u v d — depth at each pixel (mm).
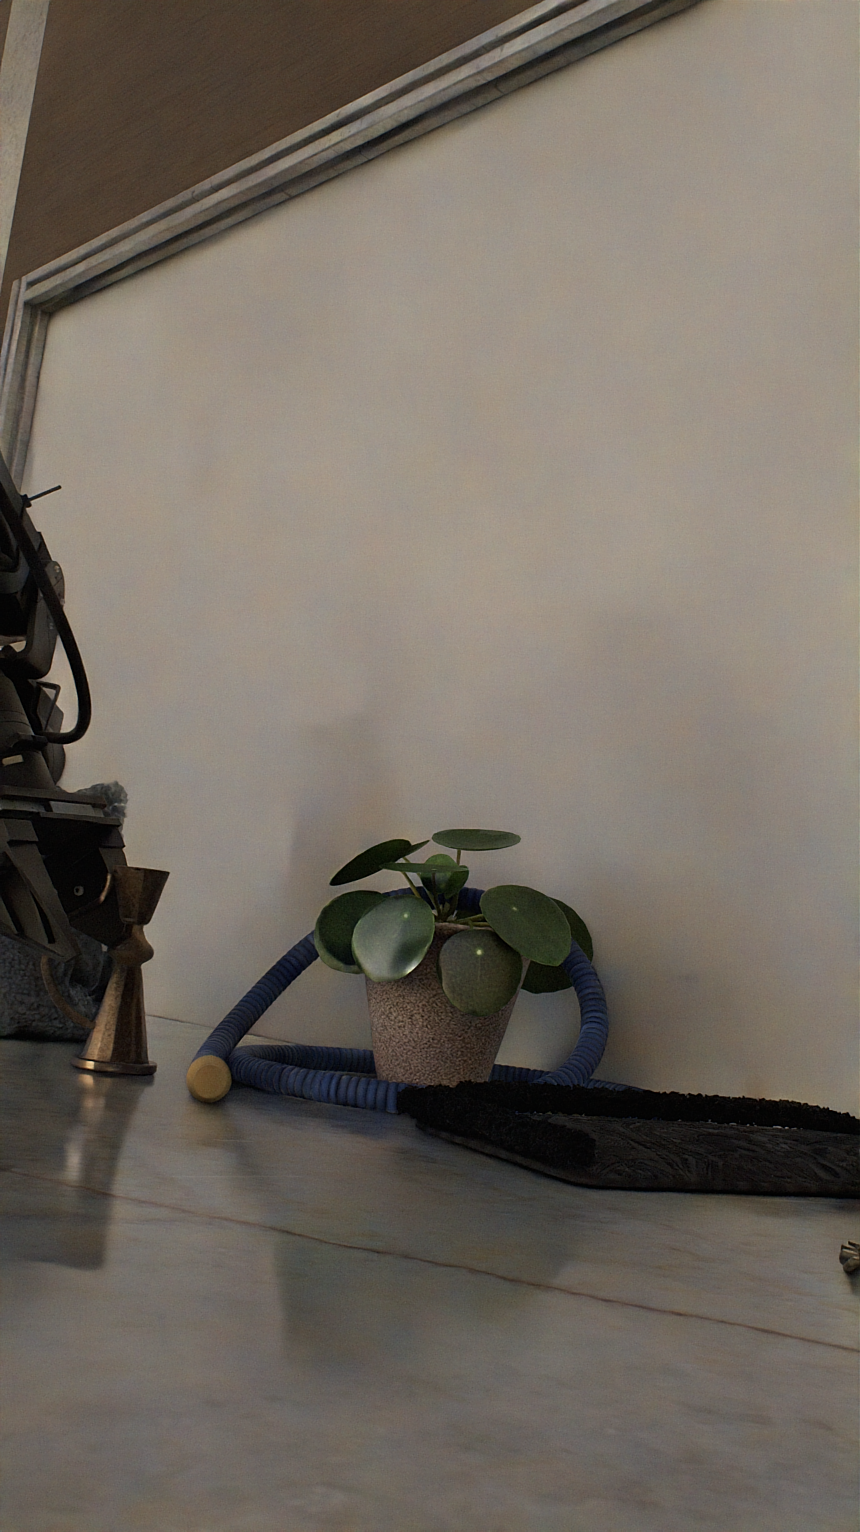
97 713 1586
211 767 1412
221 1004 1330
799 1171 643
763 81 1071
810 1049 896
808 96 1038
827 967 899
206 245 1606
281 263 1491
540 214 1220
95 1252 369
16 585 873
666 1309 379
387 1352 307
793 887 926
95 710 1590
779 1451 270
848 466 956
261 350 1487
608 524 1099
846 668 929
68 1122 600
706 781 990
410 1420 264
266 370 1473
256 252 1529
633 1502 235
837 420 969
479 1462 245
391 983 876
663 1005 981
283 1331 314
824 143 1020
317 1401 268
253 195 1503
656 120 1143
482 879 1124
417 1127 701
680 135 1121
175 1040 1123
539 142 1238
